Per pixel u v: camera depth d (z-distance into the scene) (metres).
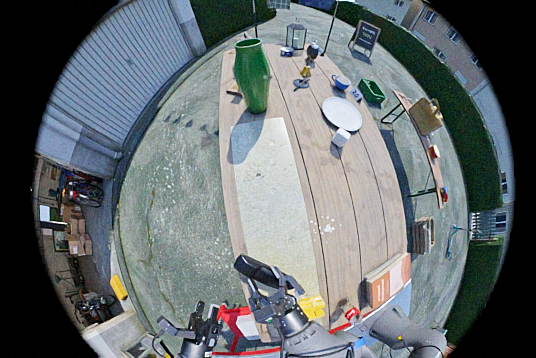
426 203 1.139
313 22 2.335
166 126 1.363
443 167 1.250
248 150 0.467
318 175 0.450
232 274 1.053
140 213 1.150
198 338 0.142
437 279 0.850
